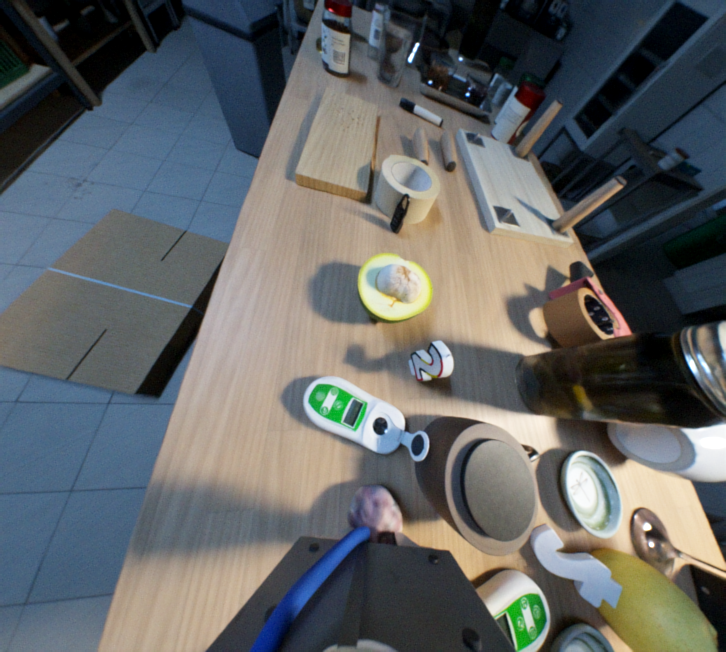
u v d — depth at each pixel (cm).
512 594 17.9
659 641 15.8
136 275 91.3
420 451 17.8
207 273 99.3
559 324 30.2
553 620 19.7
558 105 43.5
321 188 33.1
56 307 79.9
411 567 9.7
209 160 138.1
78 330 79.0
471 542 15.3
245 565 16.2
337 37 43.3
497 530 15.3
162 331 85.9
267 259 26.6
